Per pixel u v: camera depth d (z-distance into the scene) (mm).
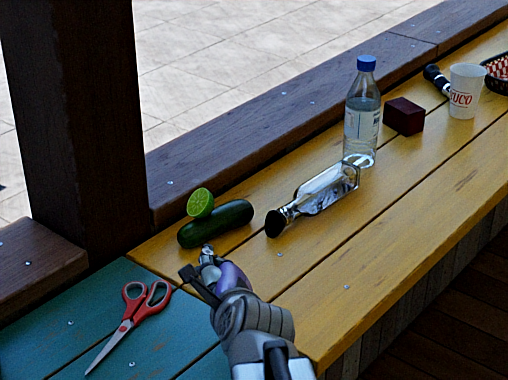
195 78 4212
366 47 1885
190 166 1395
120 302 1150
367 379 2305
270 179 1452
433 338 2453
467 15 2085
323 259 1244
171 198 1303
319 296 1161
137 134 1189
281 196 1401
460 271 2723
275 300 1153
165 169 1386
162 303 1131
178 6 5243
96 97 1097
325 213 1353
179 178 1359
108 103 1119
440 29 1992
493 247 2868
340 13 5108
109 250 1229
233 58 4451
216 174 1372
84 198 1147
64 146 1101
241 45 4626
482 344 2427
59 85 1045
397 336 2462
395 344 2431
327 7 5213
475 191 1412
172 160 1414
